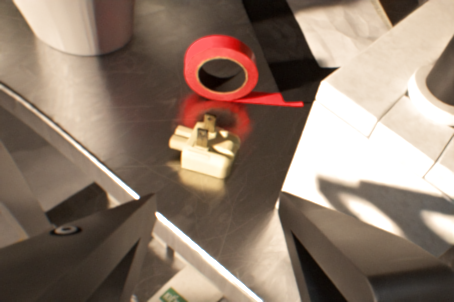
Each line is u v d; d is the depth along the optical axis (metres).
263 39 0.344
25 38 0.265
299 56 0.346
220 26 0.337
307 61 0.345
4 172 0.619
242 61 0.261
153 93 0.271
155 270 0.788
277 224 0.239
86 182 1.107
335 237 0.097
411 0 0.483
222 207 0.235
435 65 0.171
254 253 0.224
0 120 1.143
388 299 0.074
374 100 0.168
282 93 0.310
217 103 0.283
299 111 0.305
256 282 0.214
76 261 0.076
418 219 0.180
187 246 0.219
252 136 0.275
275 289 0.215
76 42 0.260
